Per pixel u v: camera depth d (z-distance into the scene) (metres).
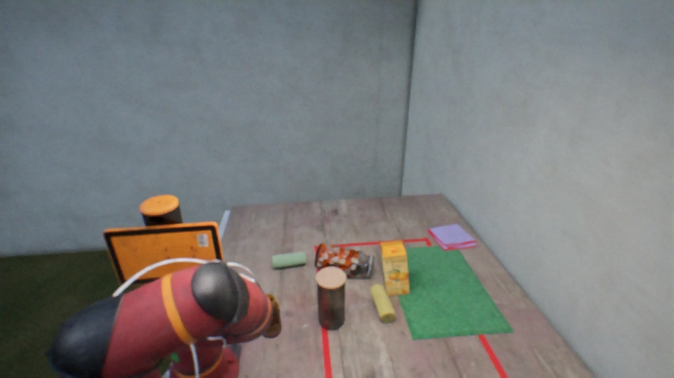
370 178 3.197
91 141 2.789
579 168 1.167
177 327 0.456
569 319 1.250
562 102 1.226
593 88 1.095
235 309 0.513
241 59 2.645
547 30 1.280
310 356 1.154
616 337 1.062
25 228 3.049
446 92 2.175
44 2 2.360
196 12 2.480
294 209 2.033
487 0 1.662
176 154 2.908
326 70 2.745
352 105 2.888
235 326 0.546
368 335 1.227
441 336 1.215
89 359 0.428
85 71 2.567
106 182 2.948
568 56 1.188
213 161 2.968
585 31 1.113
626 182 1.001
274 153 2.995
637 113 0.957
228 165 2.998
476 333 1.225
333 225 1.874
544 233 1.356
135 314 0.451
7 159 2.779
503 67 1.563
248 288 0.596
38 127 2.700
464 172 1.993
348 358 1.146
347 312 1.324
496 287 1.436
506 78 1.546
